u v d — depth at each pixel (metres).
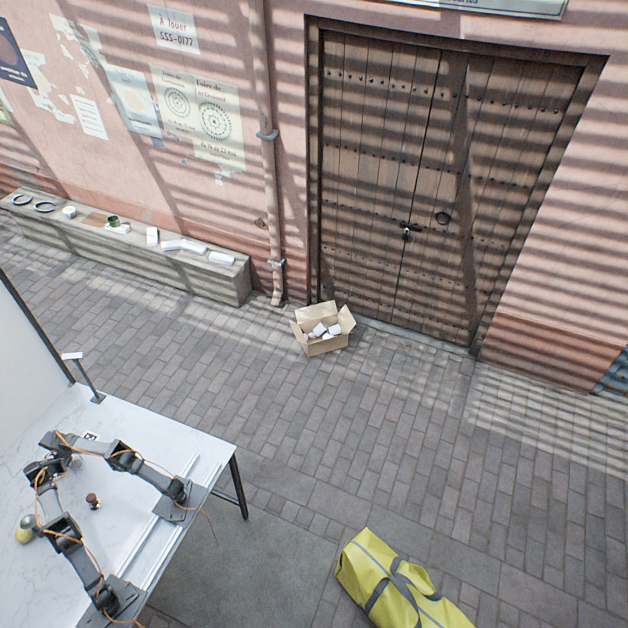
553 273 3.286
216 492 3.177
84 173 4.444
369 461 3.548
